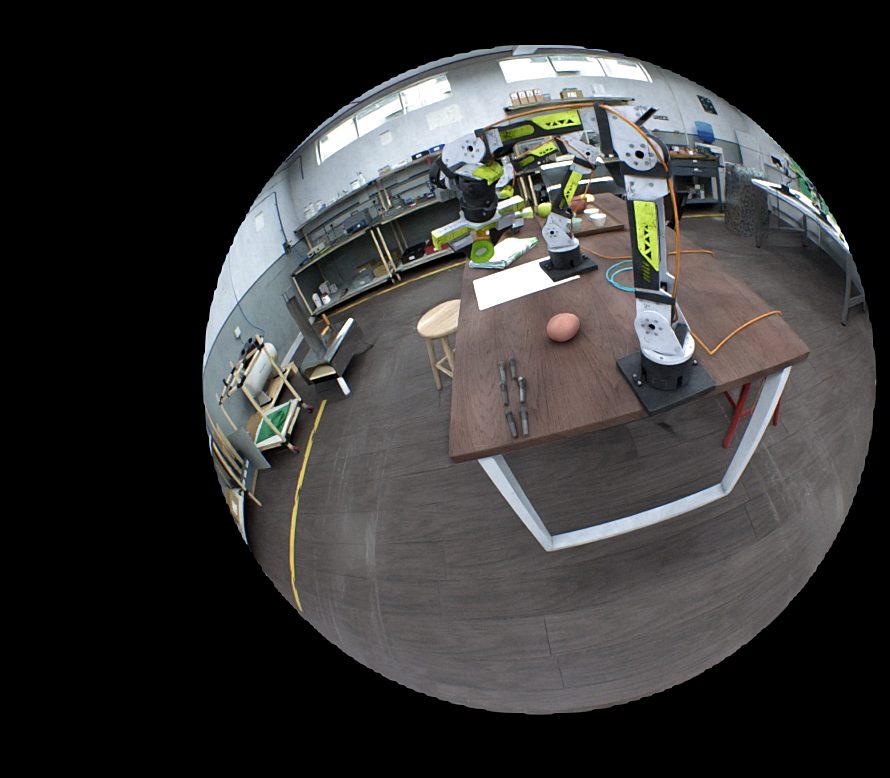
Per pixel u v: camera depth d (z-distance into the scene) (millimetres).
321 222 3144
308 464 1626
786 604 510
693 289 757
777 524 865
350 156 2620
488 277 1035
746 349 574
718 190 2946
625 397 564
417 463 1490
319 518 1319
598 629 811
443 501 1313
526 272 998
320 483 1498
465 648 808
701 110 2558
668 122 2852
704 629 678
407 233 3622
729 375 540
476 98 2495
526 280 958
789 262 2123
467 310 906
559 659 741
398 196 2727
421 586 1027
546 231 853
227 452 1313
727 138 2880
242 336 1958
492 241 617
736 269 2139
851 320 1426
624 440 1349
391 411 1803
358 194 3062
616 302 777
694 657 581
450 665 738
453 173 428
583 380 615
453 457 553
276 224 2405
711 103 2343
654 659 649
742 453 862
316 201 2893
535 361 683
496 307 880
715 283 761
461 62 1872
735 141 2884
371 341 2491
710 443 1226
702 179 3394
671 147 3114
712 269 815
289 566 1058
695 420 1327
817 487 873
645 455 1274
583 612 874
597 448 1353
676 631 718
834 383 1178
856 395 1037
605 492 1200
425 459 1499
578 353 672
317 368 2085
